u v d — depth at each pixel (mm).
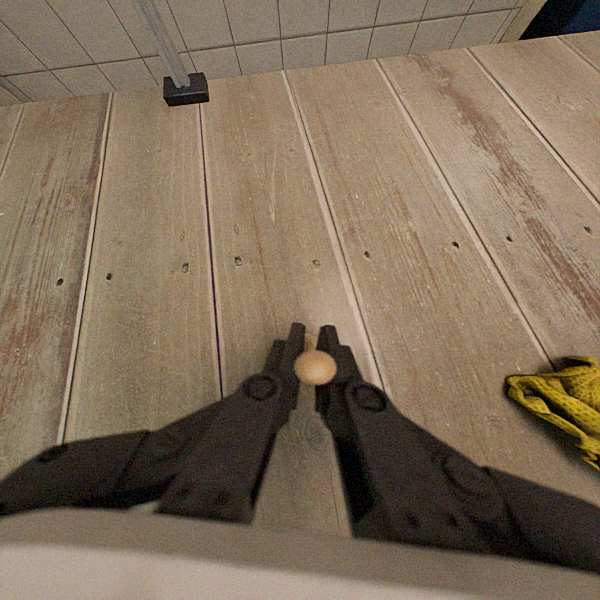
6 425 145
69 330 165
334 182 201
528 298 157
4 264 187
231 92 253
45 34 489
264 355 152
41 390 151
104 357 157
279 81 256
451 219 182
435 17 545
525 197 186
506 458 127
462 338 150
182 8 477
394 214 187
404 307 159
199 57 562
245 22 511
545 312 153
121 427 141
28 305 173
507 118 219
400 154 209
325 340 72
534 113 220
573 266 164
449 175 198
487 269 166
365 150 213
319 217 189
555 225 176
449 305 158
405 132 219
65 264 185
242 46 552
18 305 174
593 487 121
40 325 167
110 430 141
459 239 176
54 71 553
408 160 206
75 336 163
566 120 214
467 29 577
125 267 181
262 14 501
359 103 237
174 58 217
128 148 229
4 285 180
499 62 249
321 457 131
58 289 177
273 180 205
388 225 183
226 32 523
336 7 506
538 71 241
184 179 211
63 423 143
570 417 116
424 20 548
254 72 610
